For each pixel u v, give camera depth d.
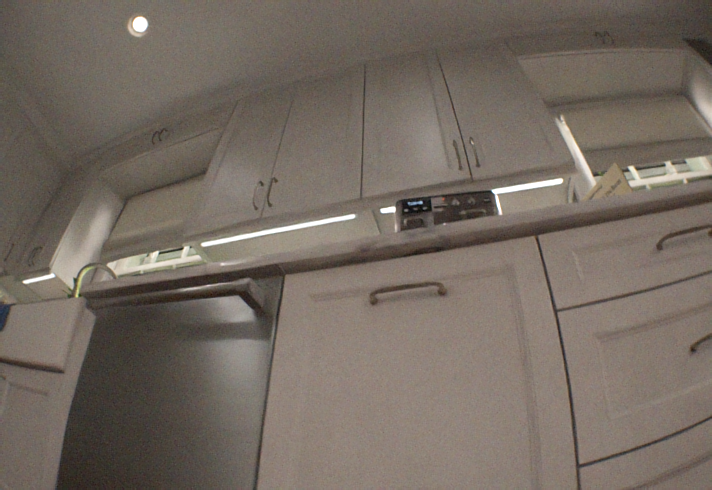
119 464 0.680
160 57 2.081
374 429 0.621
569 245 0.698
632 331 0.554
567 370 0.567
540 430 0.519
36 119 2.317
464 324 0.688
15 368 1.001
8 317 1.182
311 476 0.596
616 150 1.475
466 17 1.843
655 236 0.636
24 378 0.954
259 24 1.948
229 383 0.743
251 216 1.509
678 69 1.496
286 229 1.538
